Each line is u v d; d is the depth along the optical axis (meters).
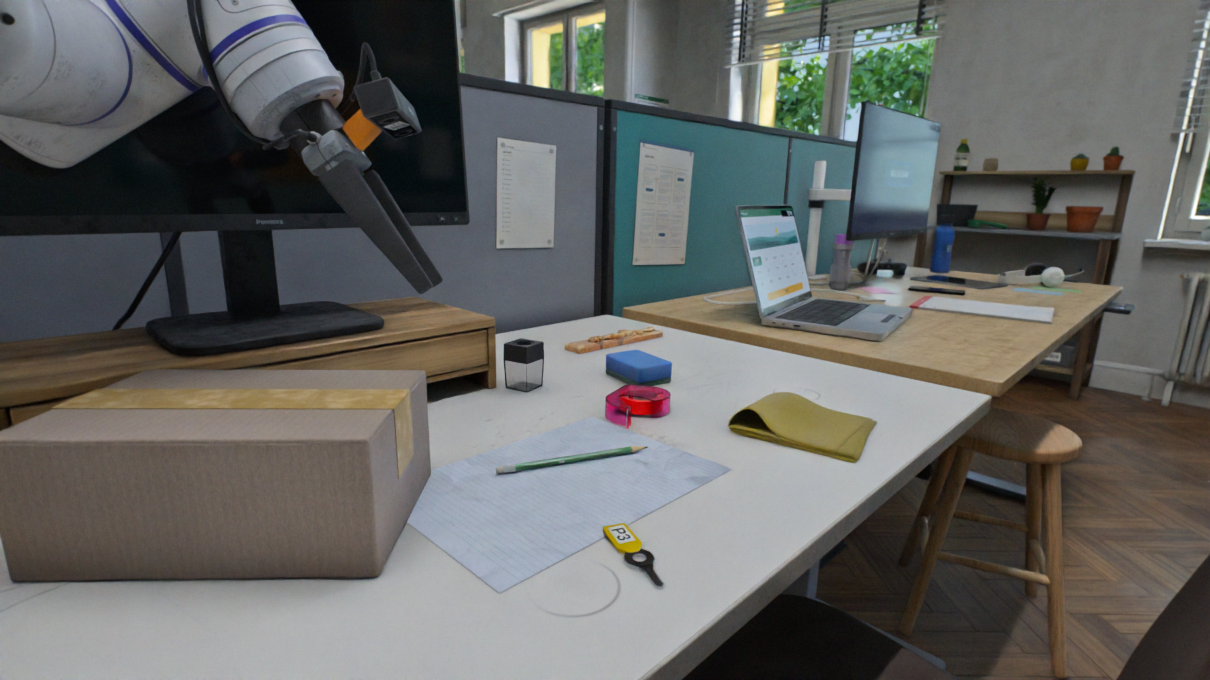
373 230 0.541
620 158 1.429
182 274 0.857
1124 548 1.859
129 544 0.438
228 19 0.498
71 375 0.572
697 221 1.681
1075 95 3.357
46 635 0.391
